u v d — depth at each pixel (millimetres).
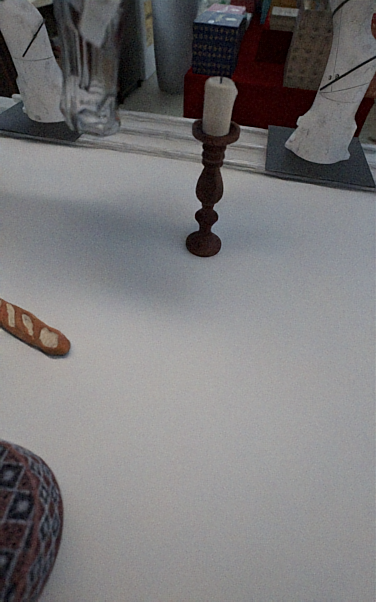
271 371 416
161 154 773
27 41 690
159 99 3129
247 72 1518
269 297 499
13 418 361
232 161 745
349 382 410
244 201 670
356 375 417
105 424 362
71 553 287
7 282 493
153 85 3394
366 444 361
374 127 2934
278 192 701
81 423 361
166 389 393
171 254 552
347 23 561
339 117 668
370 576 288
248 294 501
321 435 365
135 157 773
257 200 676
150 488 323
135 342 434
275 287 513
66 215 610
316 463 345
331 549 298
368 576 287
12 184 671
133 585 276
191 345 435
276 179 738
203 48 1371
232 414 376
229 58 1378
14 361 407
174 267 531
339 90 630
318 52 1279
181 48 2888
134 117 916
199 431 362
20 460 273
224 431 363
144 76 3344
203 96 1493
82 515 305
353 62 588
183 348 432
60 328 443
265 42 1585
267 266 544
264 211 650
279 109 1464
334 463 346
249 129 872
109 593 272
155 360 418
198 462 341
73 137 774
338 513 317
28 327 414
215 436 359
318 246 587
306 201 684
